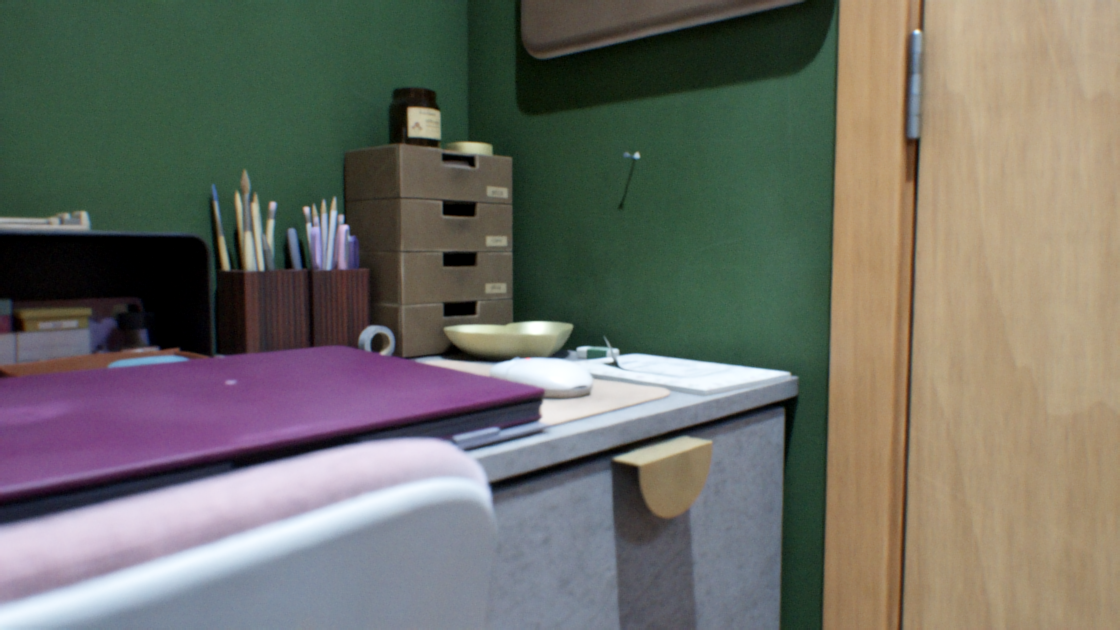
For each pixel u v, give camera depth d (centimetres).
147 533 18.8
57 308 67.9
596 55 92.0
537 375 64.3
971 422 67.2
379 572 25.0
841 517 73.6
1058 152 61.9
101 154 75.1
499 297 98.3
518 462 49.6
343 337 87.3
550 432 53.3
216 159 83.0
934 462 69.4
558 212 97.3
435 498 27.1
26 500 32.0
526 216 101.0
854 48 70.4
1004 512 65.9
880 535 71.3
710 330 83.7
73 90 73.1
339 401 48.0
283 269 86.9
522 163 101.0
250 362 60.3
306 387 51.8
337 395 49.6
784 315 78.0
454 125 105.8
